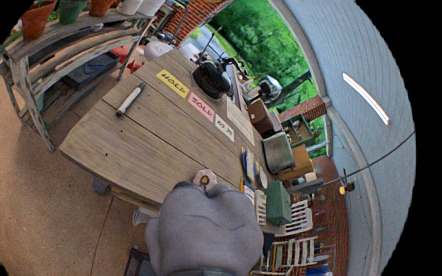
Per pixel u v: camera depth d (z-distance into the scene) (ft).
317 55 4.641
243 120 2.471
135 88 0.932
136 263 1.818
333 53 2.813
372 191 2.391
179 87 1.385
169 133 1.052
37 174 1.449
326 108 7.205
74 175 2.143
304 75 18.932
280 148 2.386
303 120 8.586
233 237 0.249
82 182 2.235
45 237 1.117
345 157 7.223
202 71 1.548
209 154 1.314
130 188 0.696
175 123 1.139
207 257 0.202
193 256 0.205
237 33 71.081
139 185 0.741
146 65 1.144
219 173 1.318
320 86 6.606
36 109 0.855
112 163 0.670
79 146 0.555
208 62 1.550
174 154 1.012
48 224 1.308
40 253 0.817
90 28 1.143
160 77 1.223
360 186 4.441
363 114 2.709
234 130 1.971
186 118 1.269
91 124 0.636
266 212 1.812
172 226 0.255
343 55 2.112
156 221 0.362
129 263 1.976
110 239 2.188
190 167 1.078
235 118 2.186
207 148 1.326
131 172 0.734
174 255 0.215
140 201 0.973
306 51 5.074
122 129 0.780
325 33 2.241
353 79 2.365
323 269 3.087
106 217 2.346
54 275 0.779
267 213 1.789
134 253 2.067
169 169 0.933
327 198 10.451
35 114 0.875
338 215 8.148
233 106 2.373
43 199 1.417
